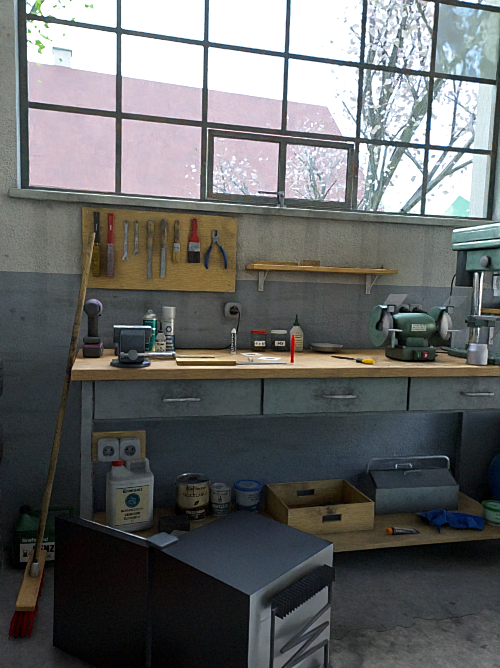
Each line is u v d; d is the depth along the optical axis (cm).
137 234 247.3
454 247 267.3
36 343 243.5
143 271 250.2
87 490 198.1
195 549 159.6
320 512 235.6
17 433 244.9
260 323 268.0
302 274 271.1
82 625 175.8
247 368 204.6
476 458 304.9
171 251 252.4
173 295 256.6
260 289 265.6
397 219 277.3
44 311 243.2
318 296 274.1
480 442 304.6
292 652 153.8
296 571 152.4
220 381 206.7
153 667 162.6
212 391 206.3
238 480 262.7
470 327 262.5
